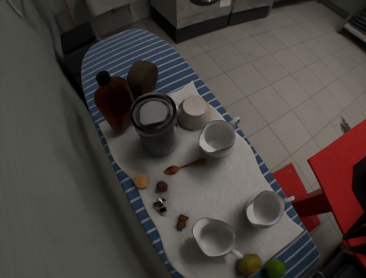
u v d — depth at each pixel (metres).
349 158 0.571
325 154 0.579
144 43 0.748
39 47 0.702
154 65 0.589
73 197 0.467
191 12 1.643
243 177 0.546
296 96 1.700
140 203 0.524
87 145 0.897
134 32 0.779
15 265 0.183
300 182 1.391
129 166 0.561
